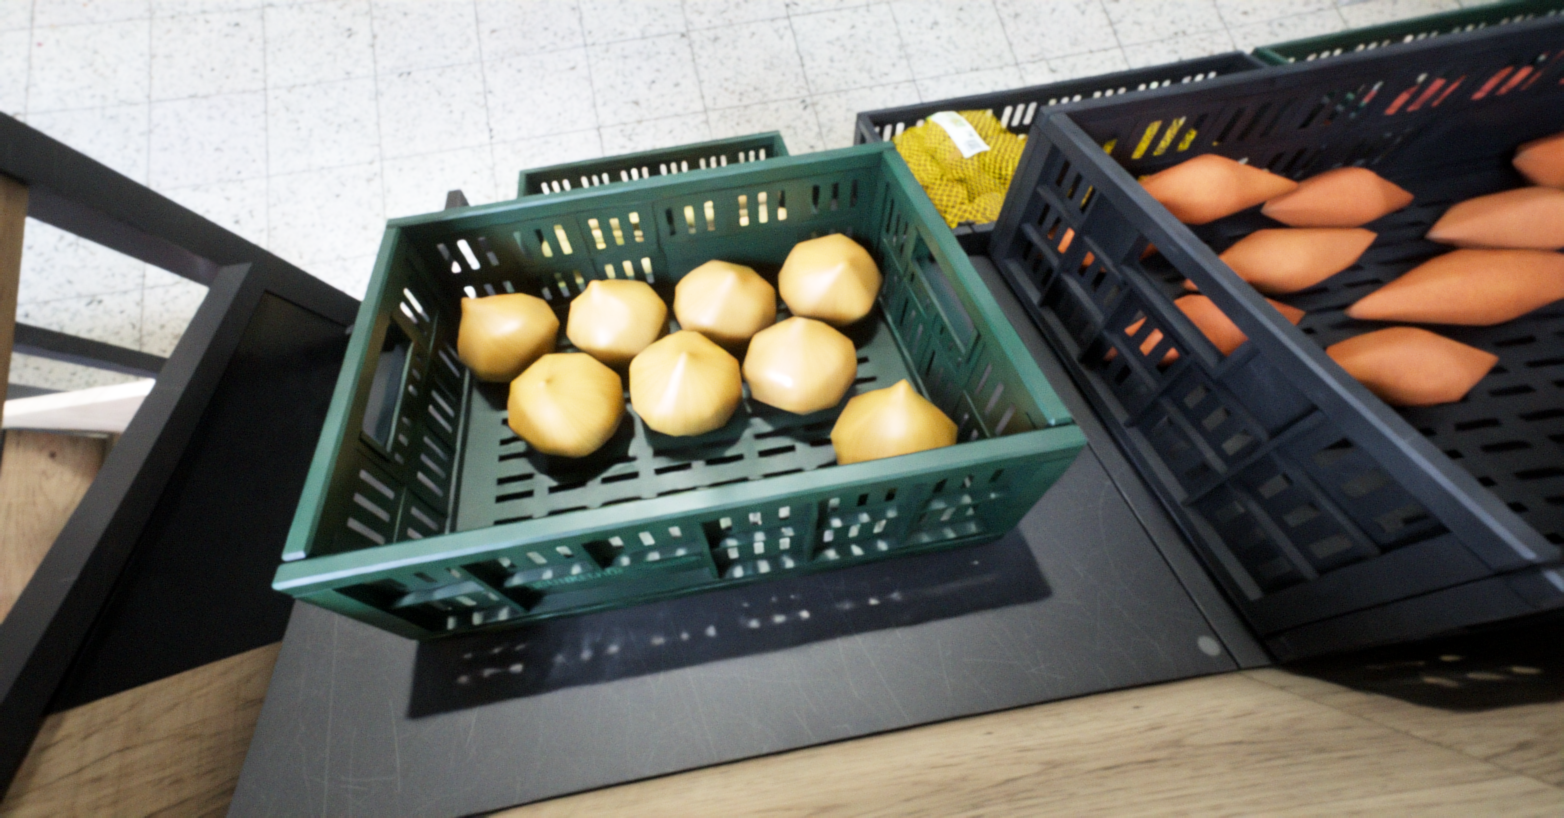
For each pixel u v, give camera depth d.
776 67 1.713
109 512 0.326
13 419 0.812
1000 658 0.379
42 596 0.299
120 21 1.759
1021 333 0.542
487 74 1.713
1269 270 0.499
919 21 1.752
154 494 0.348
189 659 0.353
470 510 0.459
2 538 0.809
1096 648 0.379
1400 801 0.240
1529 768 0.250
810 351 0.439
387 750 0.374
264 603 0.411
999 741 0.330
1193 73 0.943
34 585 0.303
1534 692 0.307
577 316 0.491
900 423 0.398
